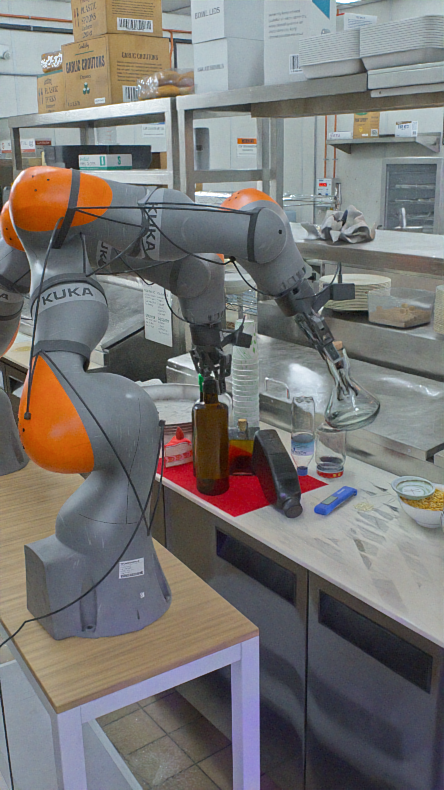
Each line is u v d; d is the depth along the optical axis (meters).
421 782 1.552
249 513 1.788
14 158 3.882
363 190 7.973
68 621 1.357
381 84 1.931
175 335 2.981
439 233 6.359
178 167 2.796
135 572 1.379
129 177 3.026
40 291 1.279
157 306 3.037
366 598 1.440
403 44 1.850
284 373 2.527
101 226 1.409
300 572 1.743
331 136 7.755
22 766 1.999
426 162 6.294
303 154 8.572
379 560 1.571
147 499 1.313
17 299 1.910
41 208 1.371
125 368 3.143
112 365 3.104
